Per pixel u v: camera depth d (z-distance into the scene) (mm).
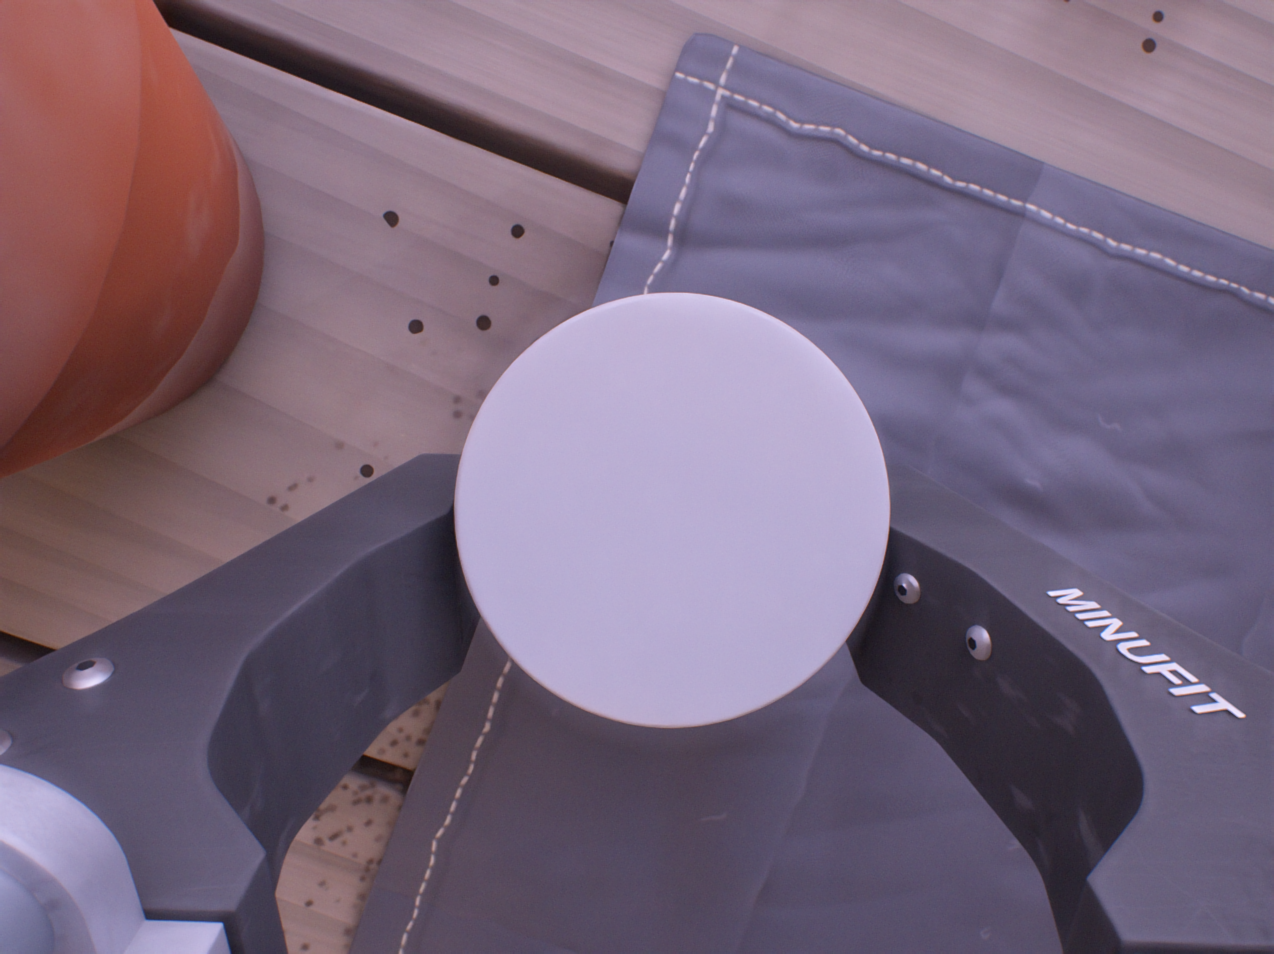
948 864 159
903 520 105
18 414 76
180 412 150
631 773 156
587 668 102
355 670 96
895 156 152
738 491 102
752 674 103
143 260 92
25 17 61
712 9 151
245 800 74
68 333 75
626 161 152
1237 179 157
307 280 150
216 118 123
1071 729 80
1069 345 155
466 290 151
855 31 153
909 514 107
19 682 72
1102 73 155
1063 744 81
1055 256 155
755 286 152
